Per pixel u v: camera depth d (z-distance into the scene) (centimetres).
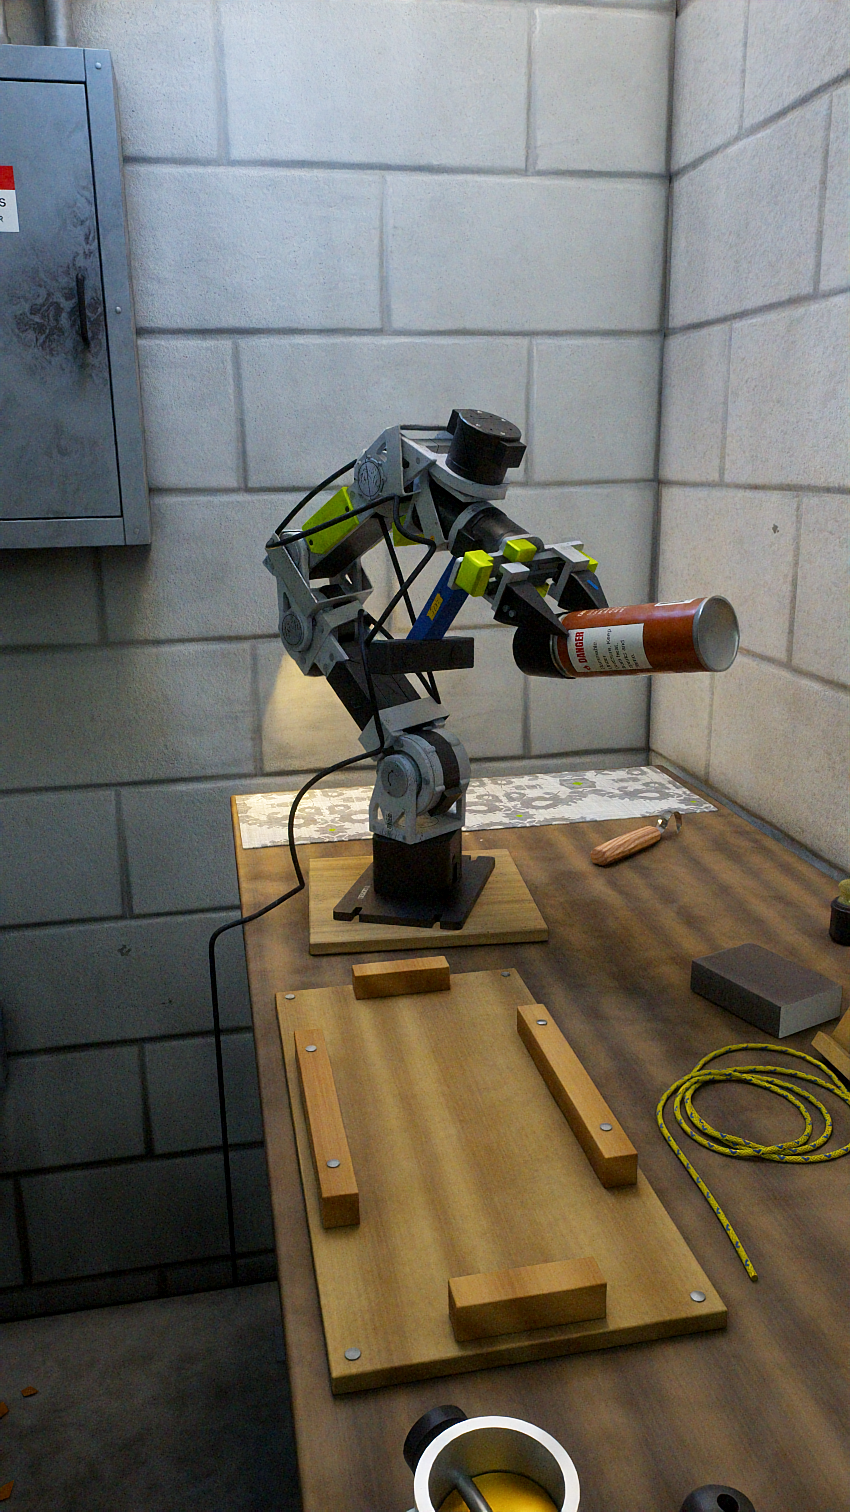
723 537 146.9
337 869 122.5
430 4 144.1
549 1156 72.7
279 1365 170.9
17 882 162.3
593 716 173.4
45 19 133.1
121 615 155.7
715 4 139.6
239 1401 164.5
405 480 100.4
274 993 97.7
